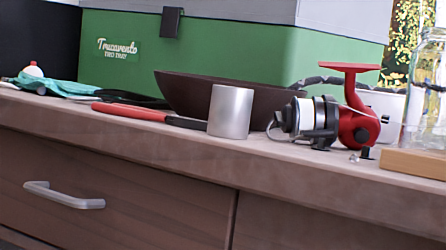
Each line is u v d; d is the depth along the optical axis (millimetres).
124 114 919
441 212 637
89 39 1312
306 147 851
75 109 943
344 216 728
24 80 1149
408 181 664
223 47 1136
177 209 856
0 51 1290
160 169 875
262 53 1093
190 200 845
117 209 915
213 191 825
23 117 988
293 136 872
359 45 1174
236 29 1121
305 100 877
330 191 704
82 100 1038
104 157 932
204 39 1158
